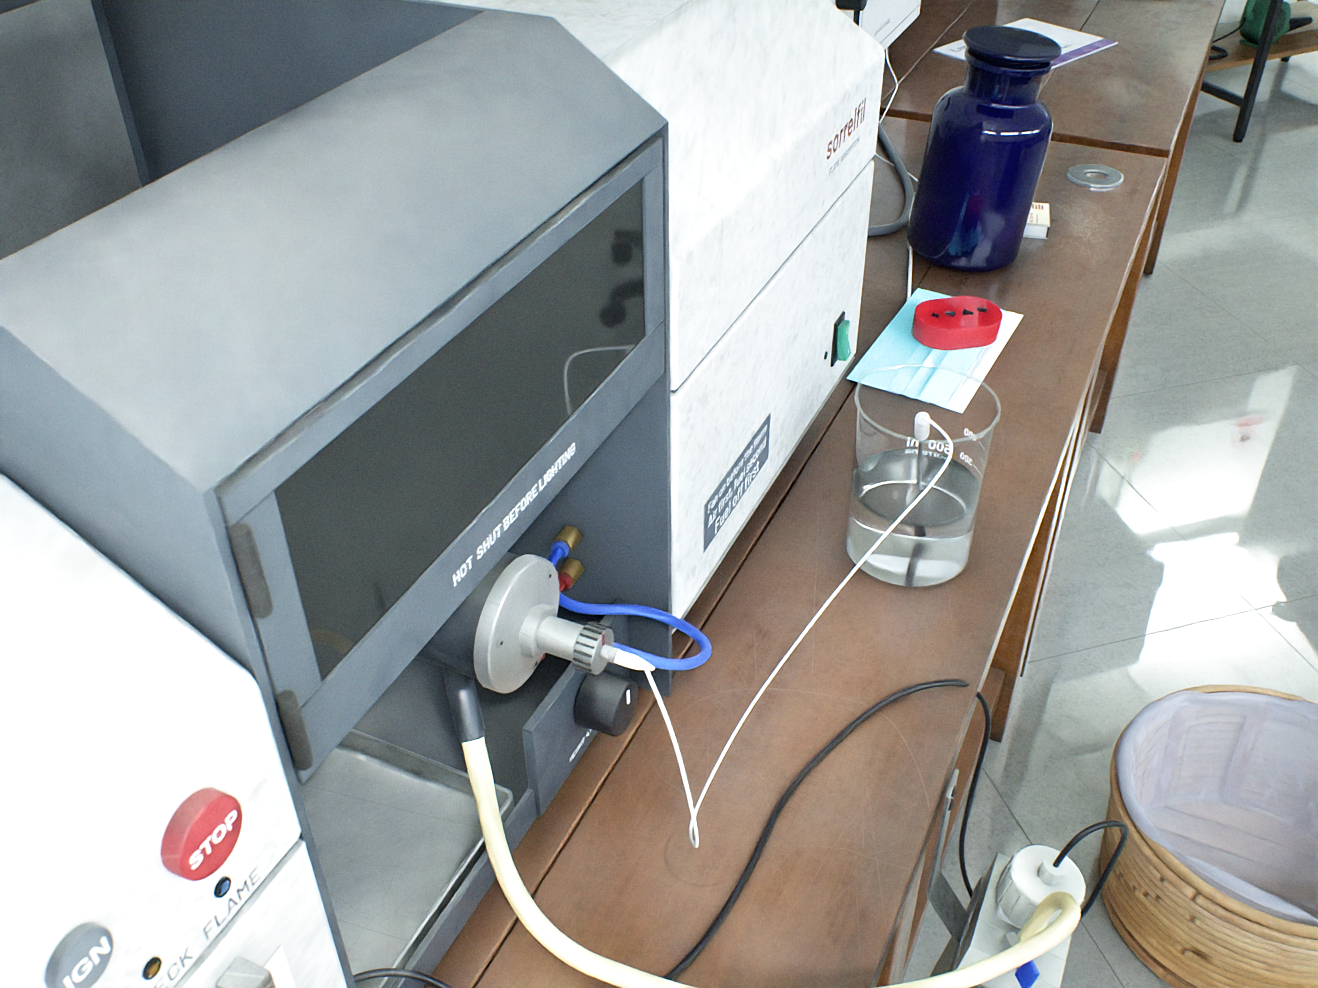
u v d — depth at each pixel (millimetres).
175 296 336
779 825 658
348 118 416
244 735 345
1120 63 1627
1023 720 1899
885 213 1265
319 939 411
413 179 411
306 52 565
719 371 638
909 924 1074
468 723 540
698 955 597
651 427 602
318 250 372
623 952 599
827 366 842
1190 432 2513
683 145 601
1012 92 1063
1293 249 3163
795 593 805
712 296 601
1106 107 1499
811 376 810
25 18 562
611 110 492
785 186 661
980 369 1019
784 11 735
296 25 559
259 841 365
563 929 609
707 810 666
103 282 327
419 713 699
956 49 1670
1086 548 2224
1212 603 2105
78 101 599
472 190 423
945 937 1603
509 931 611
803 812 664
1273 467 2414
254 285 353
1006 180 1092
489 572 497
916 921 1455
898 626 779
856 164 780
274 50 572
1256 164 3601
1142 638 2039
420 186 411
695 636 611
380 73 452
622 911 617
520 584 493
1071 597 2121
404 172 410
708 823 659
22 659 316
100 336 318
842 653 760
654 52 636
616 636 678
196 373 327
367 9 538
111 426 310
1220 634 2045
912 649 762
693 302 579
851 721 716
